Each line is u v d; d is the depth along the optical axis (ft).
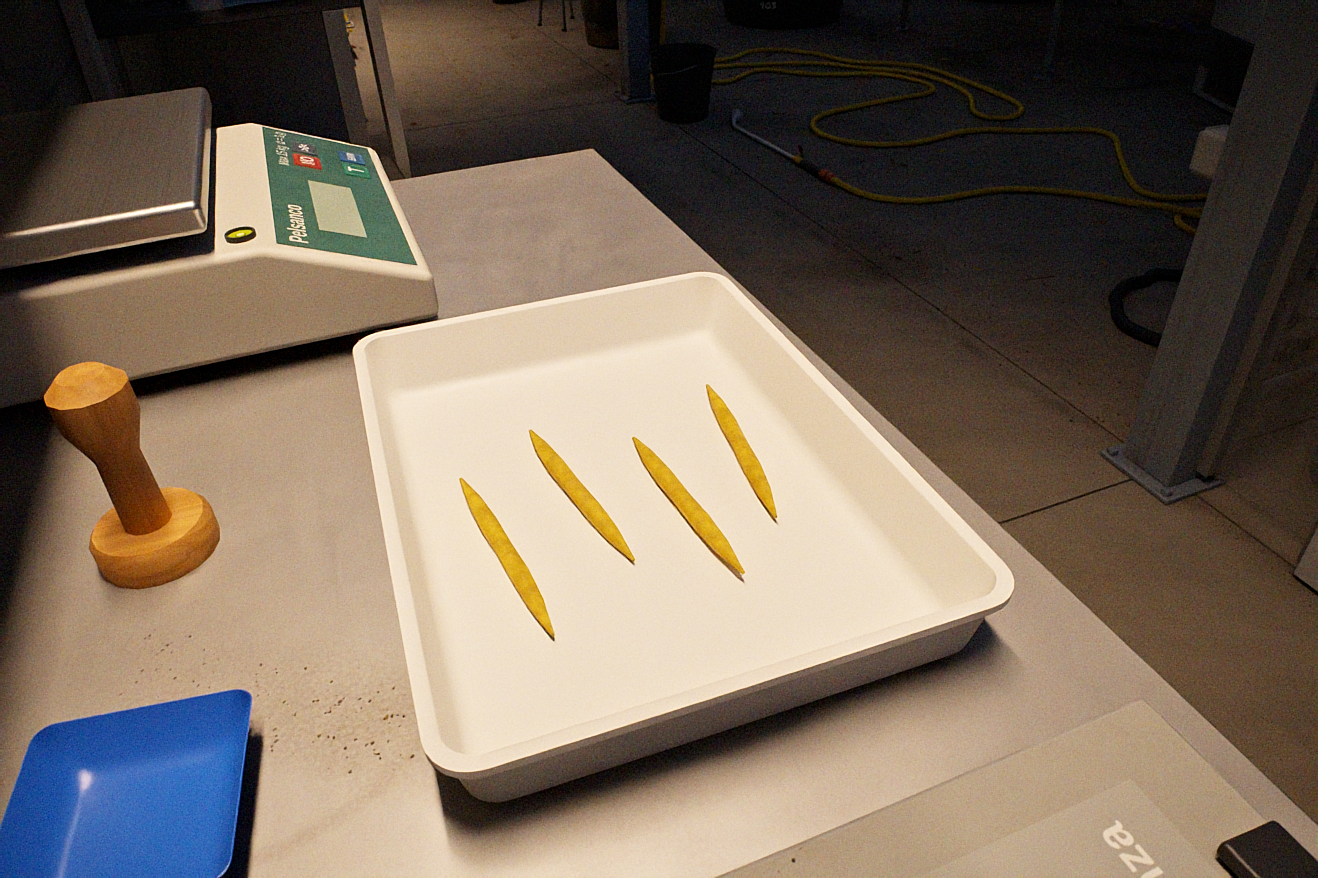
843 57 15.011
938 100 12.869
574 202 2.567
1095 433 6.288
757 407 1.692
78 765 1.087
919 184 10.211
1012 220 9.325
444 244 2.359
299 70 7.854
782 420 1.638
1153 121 11.915
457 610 1.297
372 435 1.438
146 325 1.711
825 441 1.515
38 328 1.639
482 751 1.104
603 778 1.077
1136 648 4.733
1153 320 7.557
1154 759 0.960
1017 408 6.563
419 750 1.115
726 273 2.168
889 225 9.295
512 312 1.765
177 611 1.318
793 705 1.123
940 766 1.075
